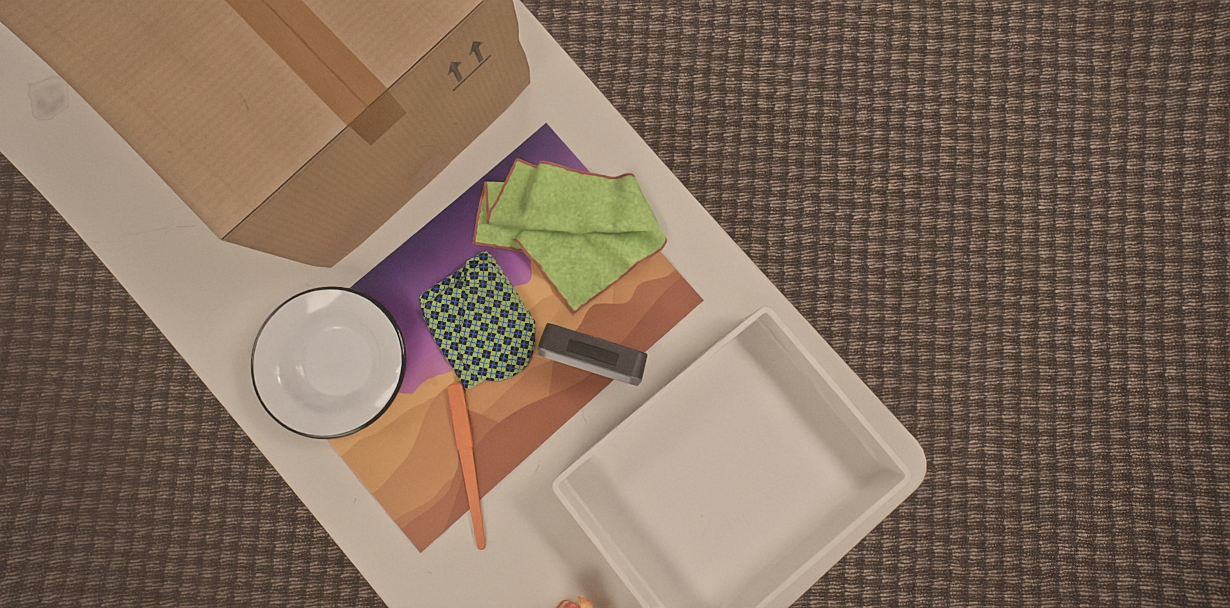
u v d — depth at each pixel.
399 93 0.651
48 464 1.573
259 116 0.627
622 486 0.839
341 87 0.628
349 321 0.848
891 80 1.649
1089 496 1.565
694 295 0.861
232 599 1.547
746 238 1.616
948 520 1.560
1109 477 1.569
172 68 0.630
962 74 1.650
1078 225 1.618
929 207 1.622
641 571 0.831
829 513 0.836
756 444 0.843
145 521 1.562
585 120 0.883
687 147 1.636
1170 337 1.596
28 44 0.633
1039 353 1.593
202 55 0.632
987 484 1.567
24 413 1.583
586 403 0.849
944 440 1.576
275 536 1.558
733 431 0.845
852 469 0.841
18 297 1.605
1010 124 1.639
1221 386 1.587
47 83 0.887
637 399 0.852
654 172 0.877
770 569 0.825
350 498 0.842
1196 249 1.613
